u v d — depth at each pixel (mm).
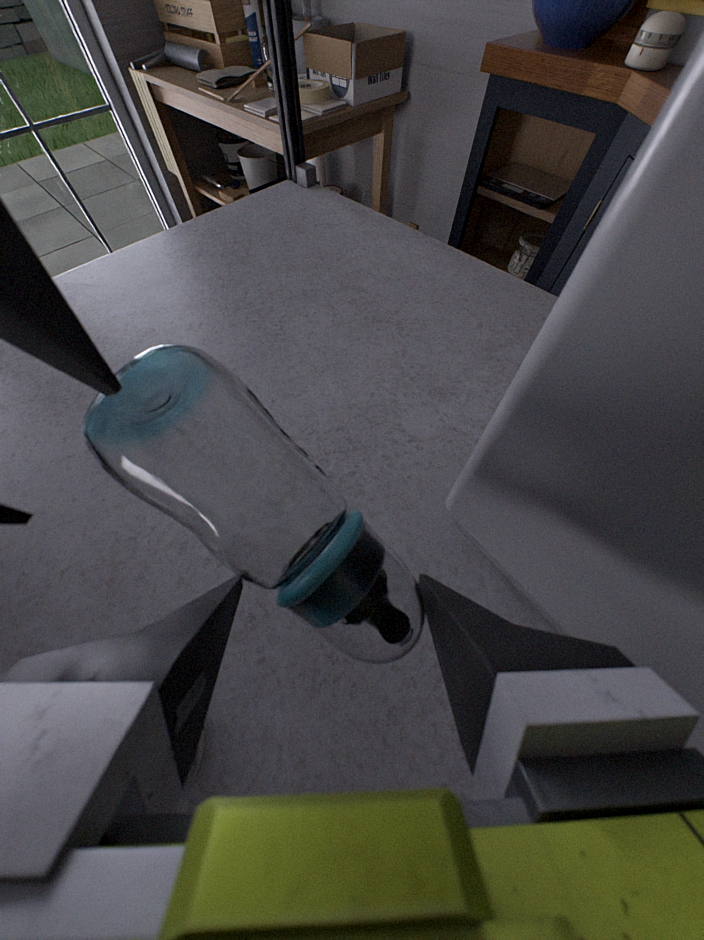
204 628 90
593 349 88
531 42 608
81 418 329
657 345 75
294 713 210
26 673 68
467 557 258
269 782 194
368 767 197
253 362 365
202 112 1035
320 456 305
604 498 114
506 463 147
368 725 207
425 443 311
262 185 1334
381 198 1165
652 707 61
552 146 781
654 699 63
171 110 1295
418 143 1025
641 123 526
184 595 246
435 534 267
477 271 447
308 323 396
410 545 263
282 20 428
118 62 1118
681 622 119
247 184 1440
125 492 288
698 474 85
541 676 68
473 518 206
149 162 1427
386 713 210
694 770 59
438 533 268
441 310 406
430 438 313
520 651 77
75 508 281
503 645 79
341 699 214
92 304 420
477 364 361
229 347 377
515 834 51
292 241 488
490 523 192
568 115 611
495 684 69
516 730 61
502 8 712
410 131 1020
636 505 105
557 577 168
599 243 74
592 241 77
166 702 69
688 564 103
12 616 239
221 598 105
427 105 940
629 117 547
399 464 300
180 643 79
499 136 778
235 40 1042
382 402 335
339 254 470
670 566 109
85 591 248
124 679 68
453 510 224
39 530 272
